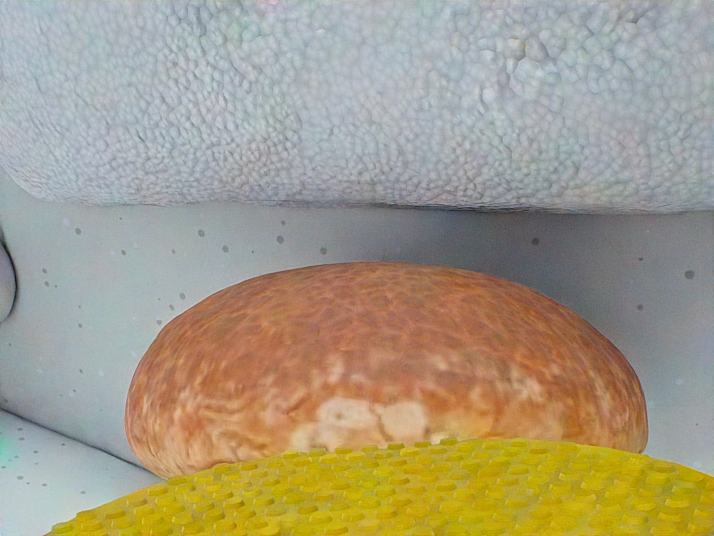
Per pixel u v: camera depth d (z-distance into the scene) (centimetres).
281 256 24.7
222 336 16.1
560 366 15.6
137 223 26.0
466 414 14.7
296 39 16.7
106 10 17.1
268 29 16.7
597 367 16.3
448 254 22.8
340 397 14.7
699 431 22.8
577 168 16.3
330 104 17.1
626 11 14.5
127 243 26.5
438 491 12.5
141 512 12.8
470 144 16.7
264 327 15.8
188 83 17.6
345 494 12.7
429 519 11.4
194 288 26.4
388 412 14.6
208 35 17.0
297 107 17.3
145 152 18.9
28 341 30.3
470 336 15.3
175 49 17.3
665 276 21.1
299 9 16.4
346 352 15.0
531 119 16.0
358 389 14.7
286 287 16.7
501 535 10.9
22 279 28.8
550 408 15.1
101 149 19.2
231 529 11.9
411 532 11.1
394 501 12.2
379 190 18.0
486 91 16.1
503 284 17.3
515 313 16.3
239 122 17.8
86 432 31.6
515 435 14.9
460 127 16.6
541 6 15.0
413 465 13.5
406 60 16.3
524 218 21.6
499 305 16.3
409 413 14.6
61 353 30.0
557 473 12.7
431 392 14.6
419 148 17.1
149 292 27.2
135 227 26.1
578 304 22.2
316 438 14.8
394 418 14.6
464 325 15.4
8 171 22.2
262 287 17.1
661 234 20.6
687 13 14.2
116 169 19.5
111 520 12.7
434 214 22.4
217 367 15.7
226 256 25.4
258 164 18.3
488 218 21.9
